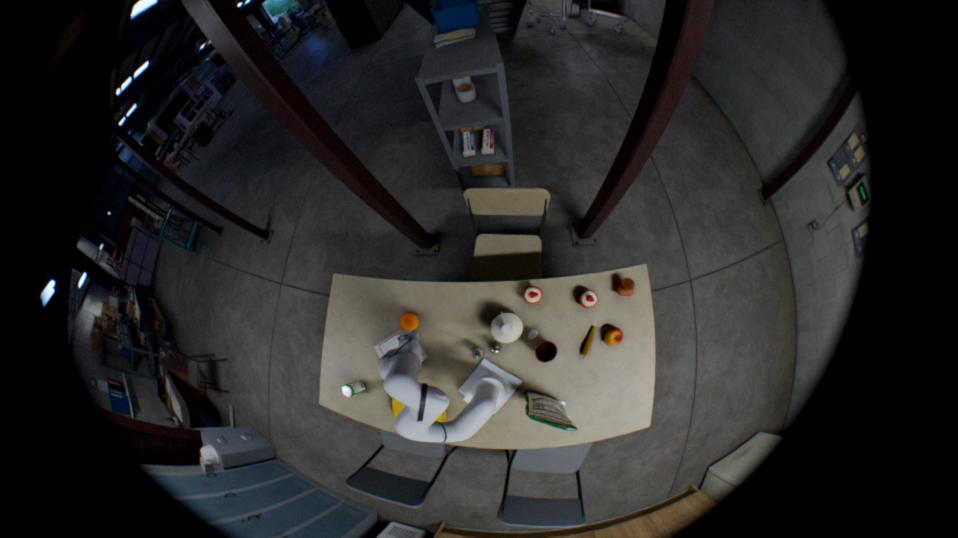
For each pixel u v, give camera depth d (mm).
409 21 5199
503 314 751
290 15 12981
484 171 1918
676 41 344
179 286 2535
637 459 459
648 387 466
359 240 2065
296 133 732
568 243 1581
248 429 955
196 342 1756
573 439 450
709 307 896
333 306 1014
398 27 5124
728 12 900
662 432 519
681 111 1831
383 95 3299
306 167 2908
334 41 6411
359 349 868
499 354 746
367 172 1075
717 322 796
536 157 2049
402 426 347
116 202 6977
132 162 9144
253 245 2434
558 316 766
